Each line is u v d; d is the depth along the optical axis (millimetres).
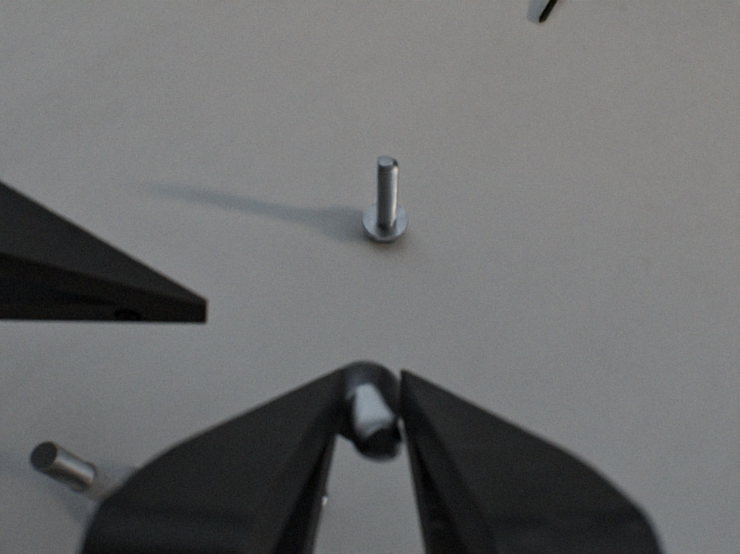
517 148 316
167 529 68
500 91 338
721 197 295
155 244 290
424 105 334
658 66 346
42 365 258
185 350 260
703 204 293
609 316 263
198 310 136
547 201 297
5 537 221
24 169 318
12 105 344
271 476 81
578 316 263
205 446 90
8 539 221
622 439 235
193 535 68
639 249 281
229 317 268
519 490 77
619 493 75
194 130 329
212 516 70
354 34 368
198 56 362
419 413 116
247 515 70
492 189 302
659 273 273
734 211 291
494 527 69
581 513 70
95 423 244
